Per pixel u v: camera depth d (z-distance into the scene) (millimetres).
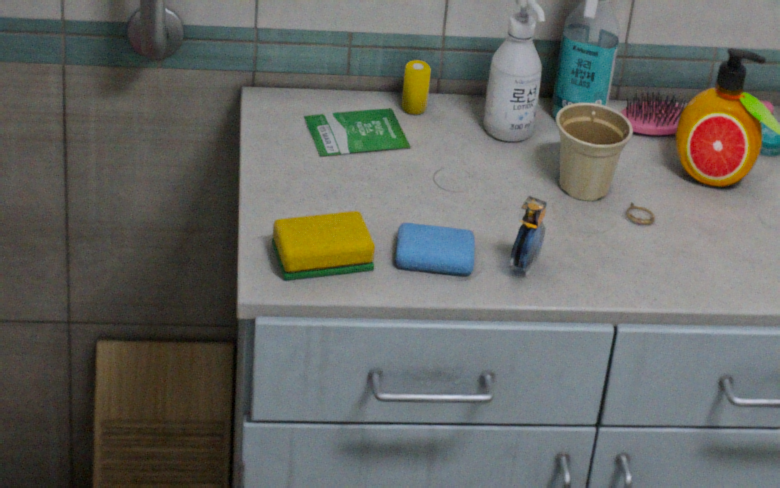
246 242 1737
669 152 1978
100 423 2203
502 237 1789
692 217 1859
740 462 1805
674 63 2062
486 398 1677
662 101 2090
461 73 2042
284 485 1763
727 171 1896
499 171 1905
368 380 1700
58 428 2271
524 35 1907
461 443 1755
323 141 1922
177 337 2210
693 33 2044
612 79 2066
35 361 2209
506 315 1686
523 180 1893
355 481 1769
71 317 2178
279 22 1985
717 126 1873
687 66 2066
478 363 1702
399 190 1851
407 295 1683
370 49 2014
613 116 1885
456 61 2033
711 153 1891
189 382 2210
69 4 1948
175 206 2105
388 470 1765
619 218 1844
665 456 1791
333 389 1702
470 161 1918
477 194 1859
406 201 1833
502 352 1697
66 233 2111
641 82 2072
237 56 2002
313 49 2007
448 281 1711
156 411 2209
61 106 2017
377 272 1712
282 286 1676
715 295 1734
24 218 2094
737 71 1853
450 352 1691
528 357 1704
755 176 1949
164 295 2173
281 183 1840
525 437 1759
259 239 1744
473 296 1692
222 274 2165
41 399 2243
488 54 2032
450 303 1678
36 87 2000
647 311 1701
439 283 1706
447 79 2046
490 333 1683
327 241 1694
